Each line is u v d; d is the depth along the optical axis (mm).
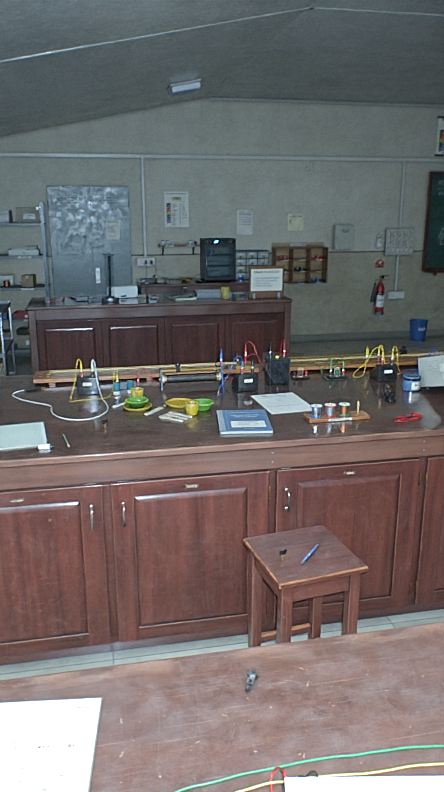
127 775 1035
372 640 1357
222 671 1267
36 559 2450
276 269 6172
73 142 7629
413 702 1186
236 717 1152
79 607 2537
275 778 1029
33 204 7719
